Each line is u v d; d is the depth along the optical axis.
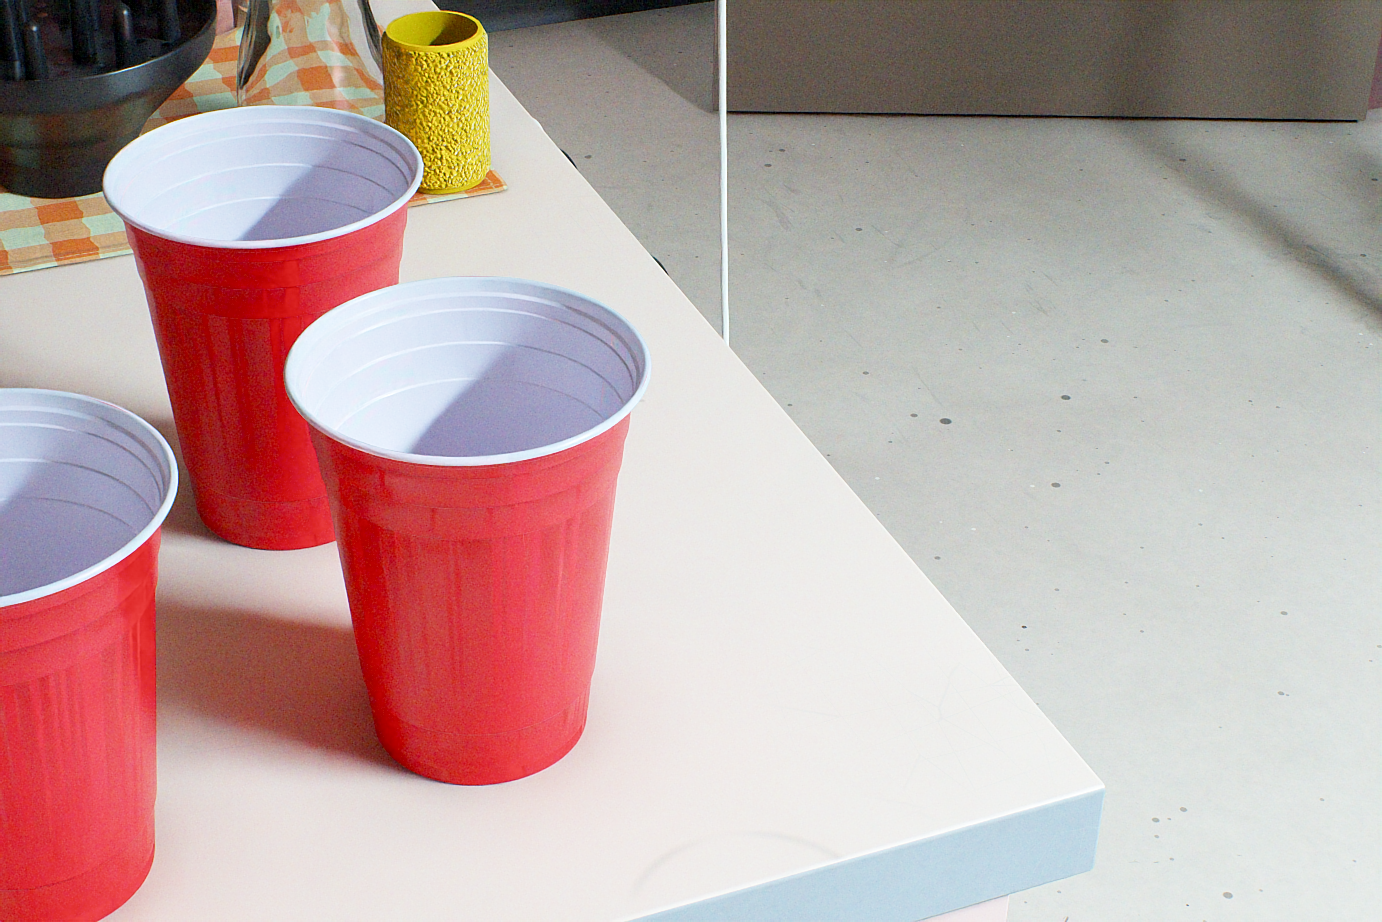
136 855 0.609
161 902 0.613
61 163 0.937
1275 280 2.739
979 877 0.658
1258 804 1.963
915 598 0.733
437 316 0.656
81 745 0.569
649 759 0.666
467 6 3.286
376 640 0.634
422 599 0.614
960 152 3.011
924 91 3.066
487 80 0.949
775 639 0.714
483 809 0.647
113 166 0.711
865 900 0.644
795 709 0.686
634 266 0.912
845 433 2.439
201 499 0.750
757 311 2.652
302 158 0.753
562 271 0.907
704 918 0.623
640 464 0.794
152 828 0.619
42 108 0.890
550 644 0.631
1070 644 2.144
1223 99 3.078
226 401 0.712
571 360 0.654
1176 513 2.327
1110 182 2.947
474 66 0.934
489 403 0.668
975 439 2.434
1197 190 2.933
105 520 0.606
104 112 0.904
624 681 0.695
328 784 0.654
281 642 0.708
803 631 0.718
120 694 0.572
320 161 0.752
